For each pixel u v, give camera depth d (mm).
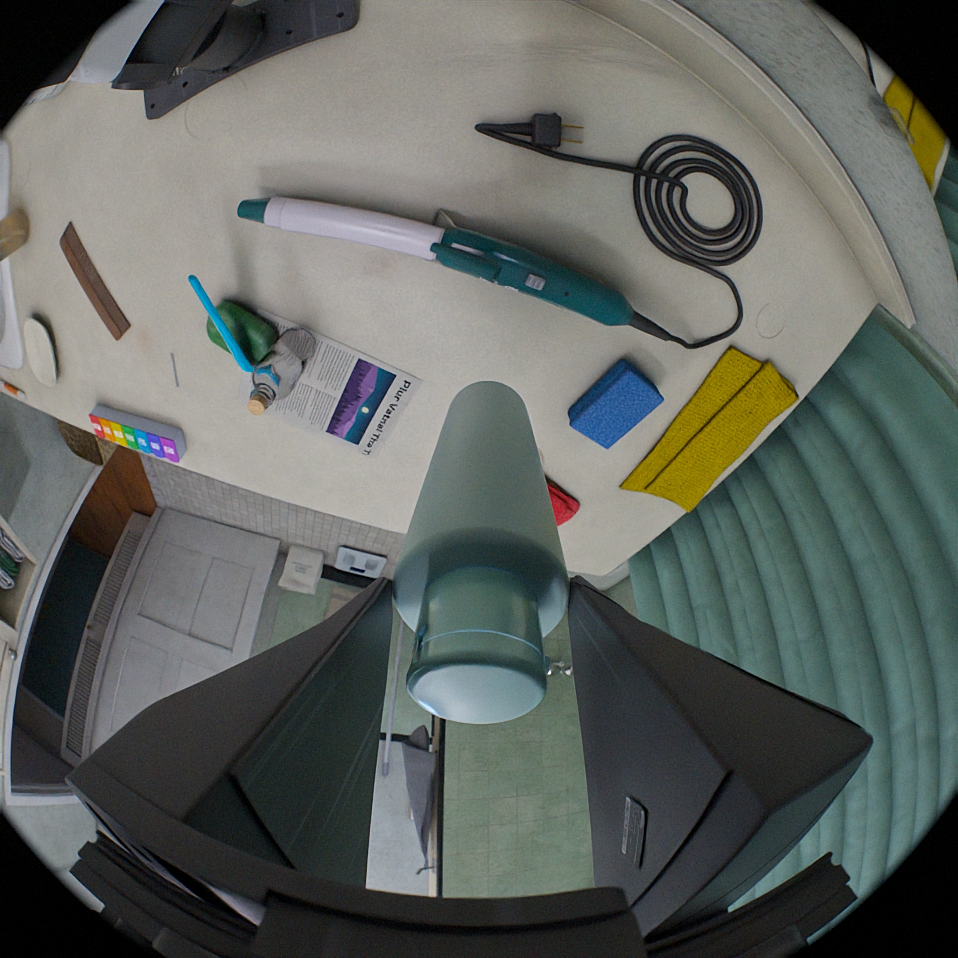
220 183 203
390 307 309
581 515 527
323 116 178
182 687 1395
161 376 343
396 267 282
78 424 384
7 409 481
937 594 139
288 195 225
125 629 1410
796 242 221
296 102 164
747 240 231
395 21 119
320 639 60
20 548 493
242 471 465
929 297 119
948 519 145
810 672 267
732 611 421
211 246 245
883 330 254
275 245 256
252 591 1917
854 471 294
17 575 488
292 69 139
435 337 332
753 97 110
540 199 238
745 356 318
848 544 281
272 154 195
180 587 1749
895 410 233
